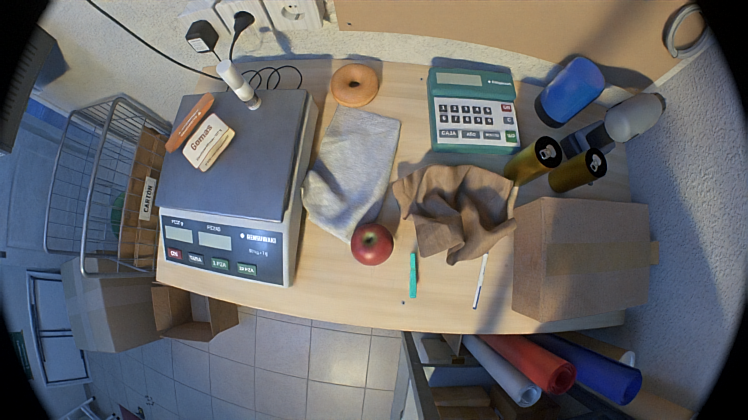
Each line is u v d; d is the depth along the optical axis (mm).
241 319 1358
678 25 170
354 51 531
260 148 431
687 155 303
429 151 518
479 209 492
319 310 483
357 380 1292
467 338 824
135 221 832
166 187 431
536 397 427
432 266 487
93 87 574
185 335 1086
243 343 1338
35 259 909
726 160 189
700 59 202
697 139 267
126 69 528
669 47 221
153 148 884
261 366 1316
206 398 1287
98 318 866
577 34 337
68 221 1287
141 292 1185
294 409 1273
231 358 1326
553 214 378
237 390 1296
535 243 402
